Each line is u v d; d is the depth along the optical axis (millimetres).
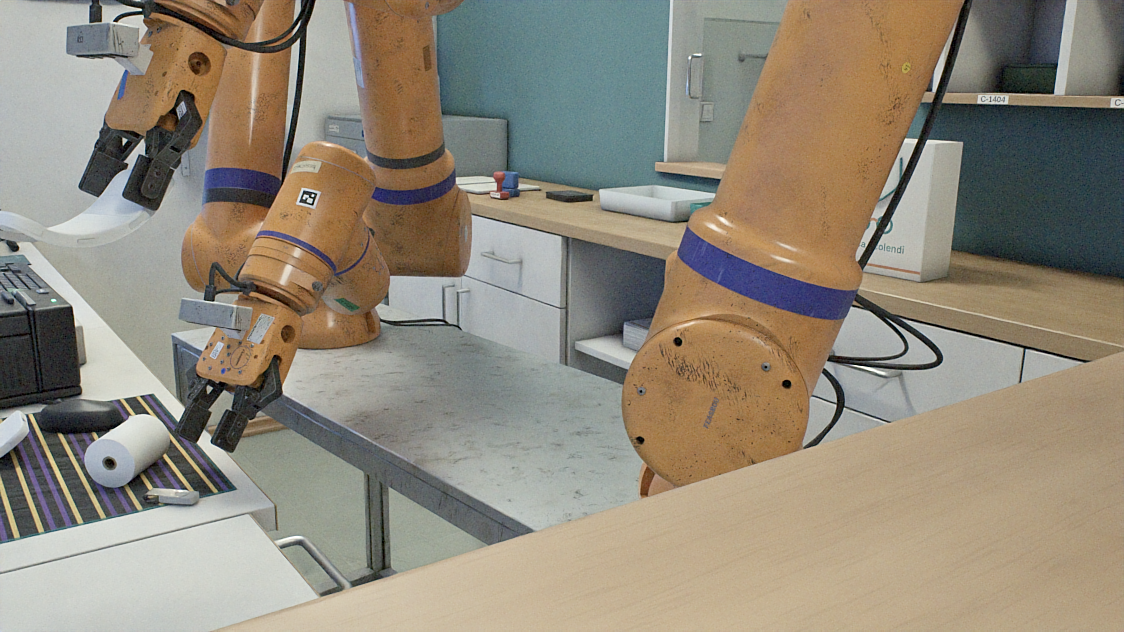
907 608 150
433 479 1145
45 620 801
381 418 1328
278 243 1085
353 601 150
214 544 935
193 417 1065
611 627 144
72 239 775
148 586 857
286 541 968
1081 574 162
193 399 1070
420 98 1492
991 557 167
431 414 1347
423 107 1504
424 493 1169
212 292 1047
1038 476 202
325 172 1120
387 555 2130
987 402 249
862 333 1492
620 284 2250
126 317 2981
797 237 766
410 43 1436
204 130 3002
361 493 2841
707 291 791
